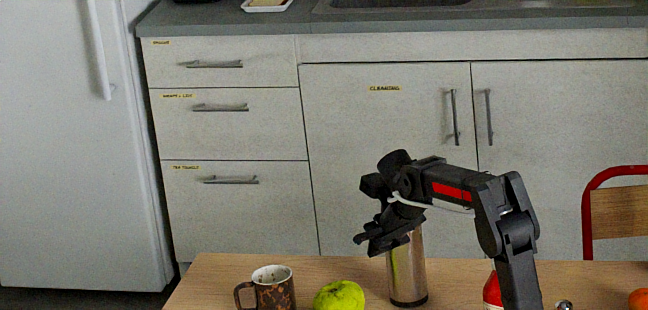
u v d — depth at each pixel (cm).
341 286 282.9
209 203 438.5
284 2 423.3
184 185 438.5
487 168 411.6
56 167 441.9
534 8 397.3
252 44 416.9
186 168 436.3
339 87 414.6
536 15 392.3
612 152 400.5
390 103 412.3
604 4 393.7
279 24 410.2
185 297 301.7
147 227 441.0
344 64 412.7
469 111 407.1
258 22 412.8
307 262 310.2
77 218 446.4
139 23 424.0
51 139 439.0
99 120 432.4
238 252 441.8
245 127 426.6
